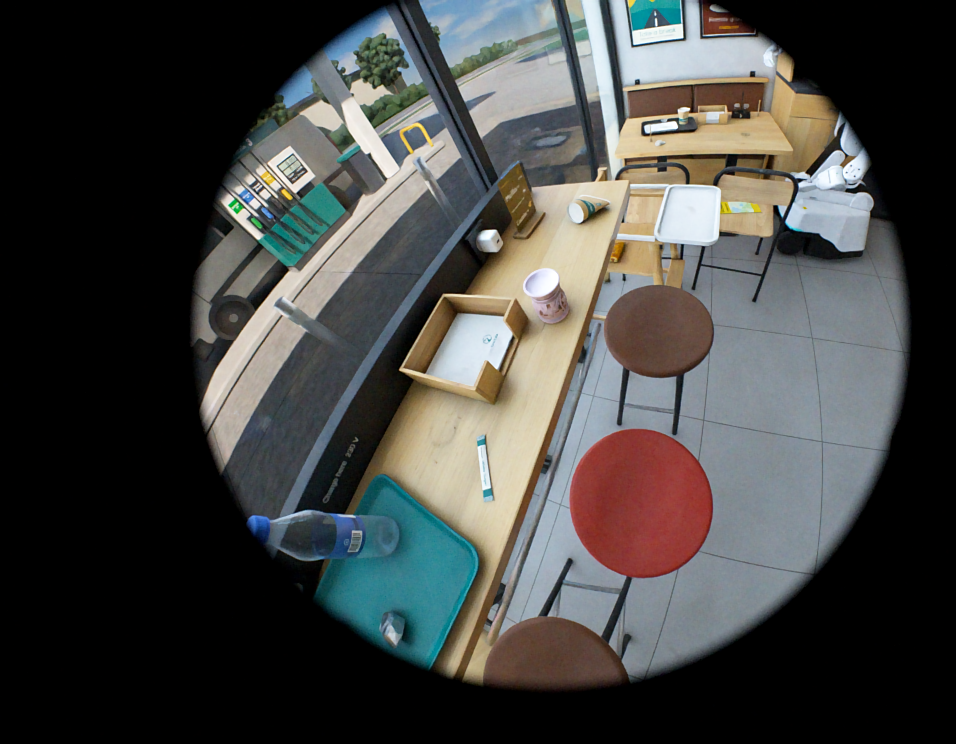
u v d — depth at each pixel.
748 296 1.551
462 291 0.649
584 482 0.614
